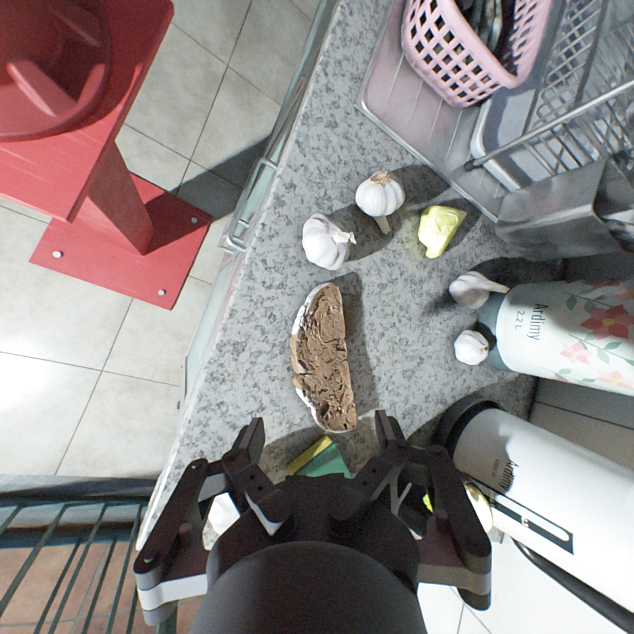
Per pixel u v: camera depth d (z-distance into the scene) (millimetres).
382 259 367
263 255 298
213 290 886
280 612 69
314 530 115
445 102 400
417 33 334
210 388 281
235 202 1082
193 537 123
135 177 929
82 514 918
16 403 842
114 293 928
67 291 877
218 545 113
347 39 331
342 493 121
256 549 110
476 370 461
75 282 884
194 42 1001
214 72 1032
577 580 362
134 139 935
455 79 361
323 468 315
